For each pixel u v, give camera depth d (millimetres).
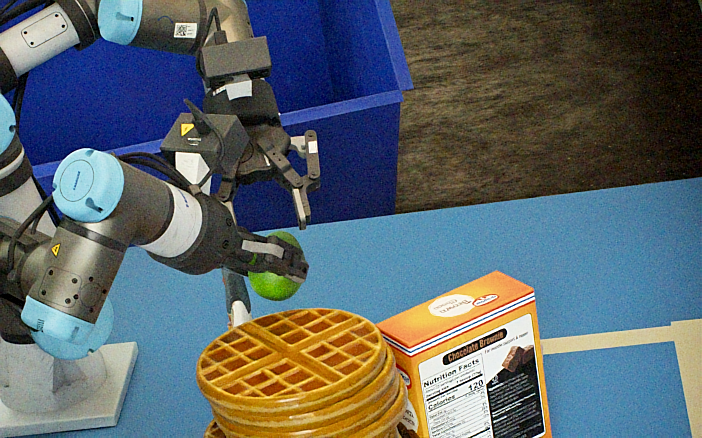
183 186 1709
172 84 4357
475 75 4902
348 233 2479
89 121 4376
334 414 1682
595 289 2222
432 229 2444
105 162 1595
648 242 2304
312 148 1904
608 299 2195
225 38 1873
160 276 2466
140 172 1639
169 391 2189
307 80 4390
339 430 1690
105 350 2273
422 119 4703
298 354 1740
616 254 2291
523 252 2340
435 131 4620
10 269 1658
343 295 2325
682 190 2414
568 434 1955
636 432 1935
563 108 4603
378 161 3428
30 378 2152
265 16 4308
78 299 1614
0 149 1901
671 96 4549
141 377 2231
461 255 2363
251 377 1715
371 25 3369
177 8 1939
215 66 1850
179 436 2094
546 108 4622
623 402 1991
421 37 5229
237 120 1716
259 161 1902
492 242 2380
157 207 1643
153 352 2281
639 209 2388
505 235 2391
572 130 4476
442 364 1840
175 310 2371
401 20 5383
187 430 2102
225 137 1705
